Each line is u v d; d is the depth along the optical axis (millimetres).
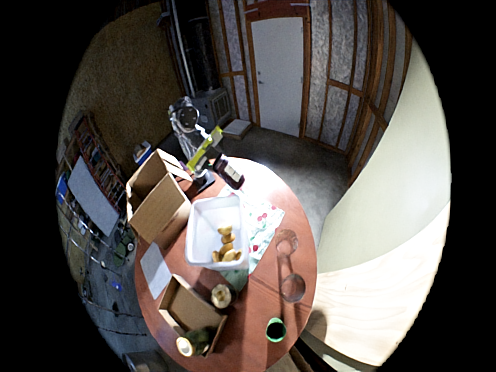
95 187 1163
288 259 501
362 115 1330
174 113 320
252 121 3020
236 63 2177
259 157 2286
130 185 532
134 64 1657
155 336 243
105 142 1613
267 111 2525
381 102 710
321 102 1843
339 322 308
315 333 400
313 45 1285
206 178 801
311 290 399
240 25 1535
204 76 2130
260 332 327
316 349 329
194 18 1232
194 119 330
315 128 2226
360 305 258
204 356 217
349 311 298
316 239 1335
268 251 536
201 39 1588
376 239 402
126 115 2081
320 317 467
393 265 191
